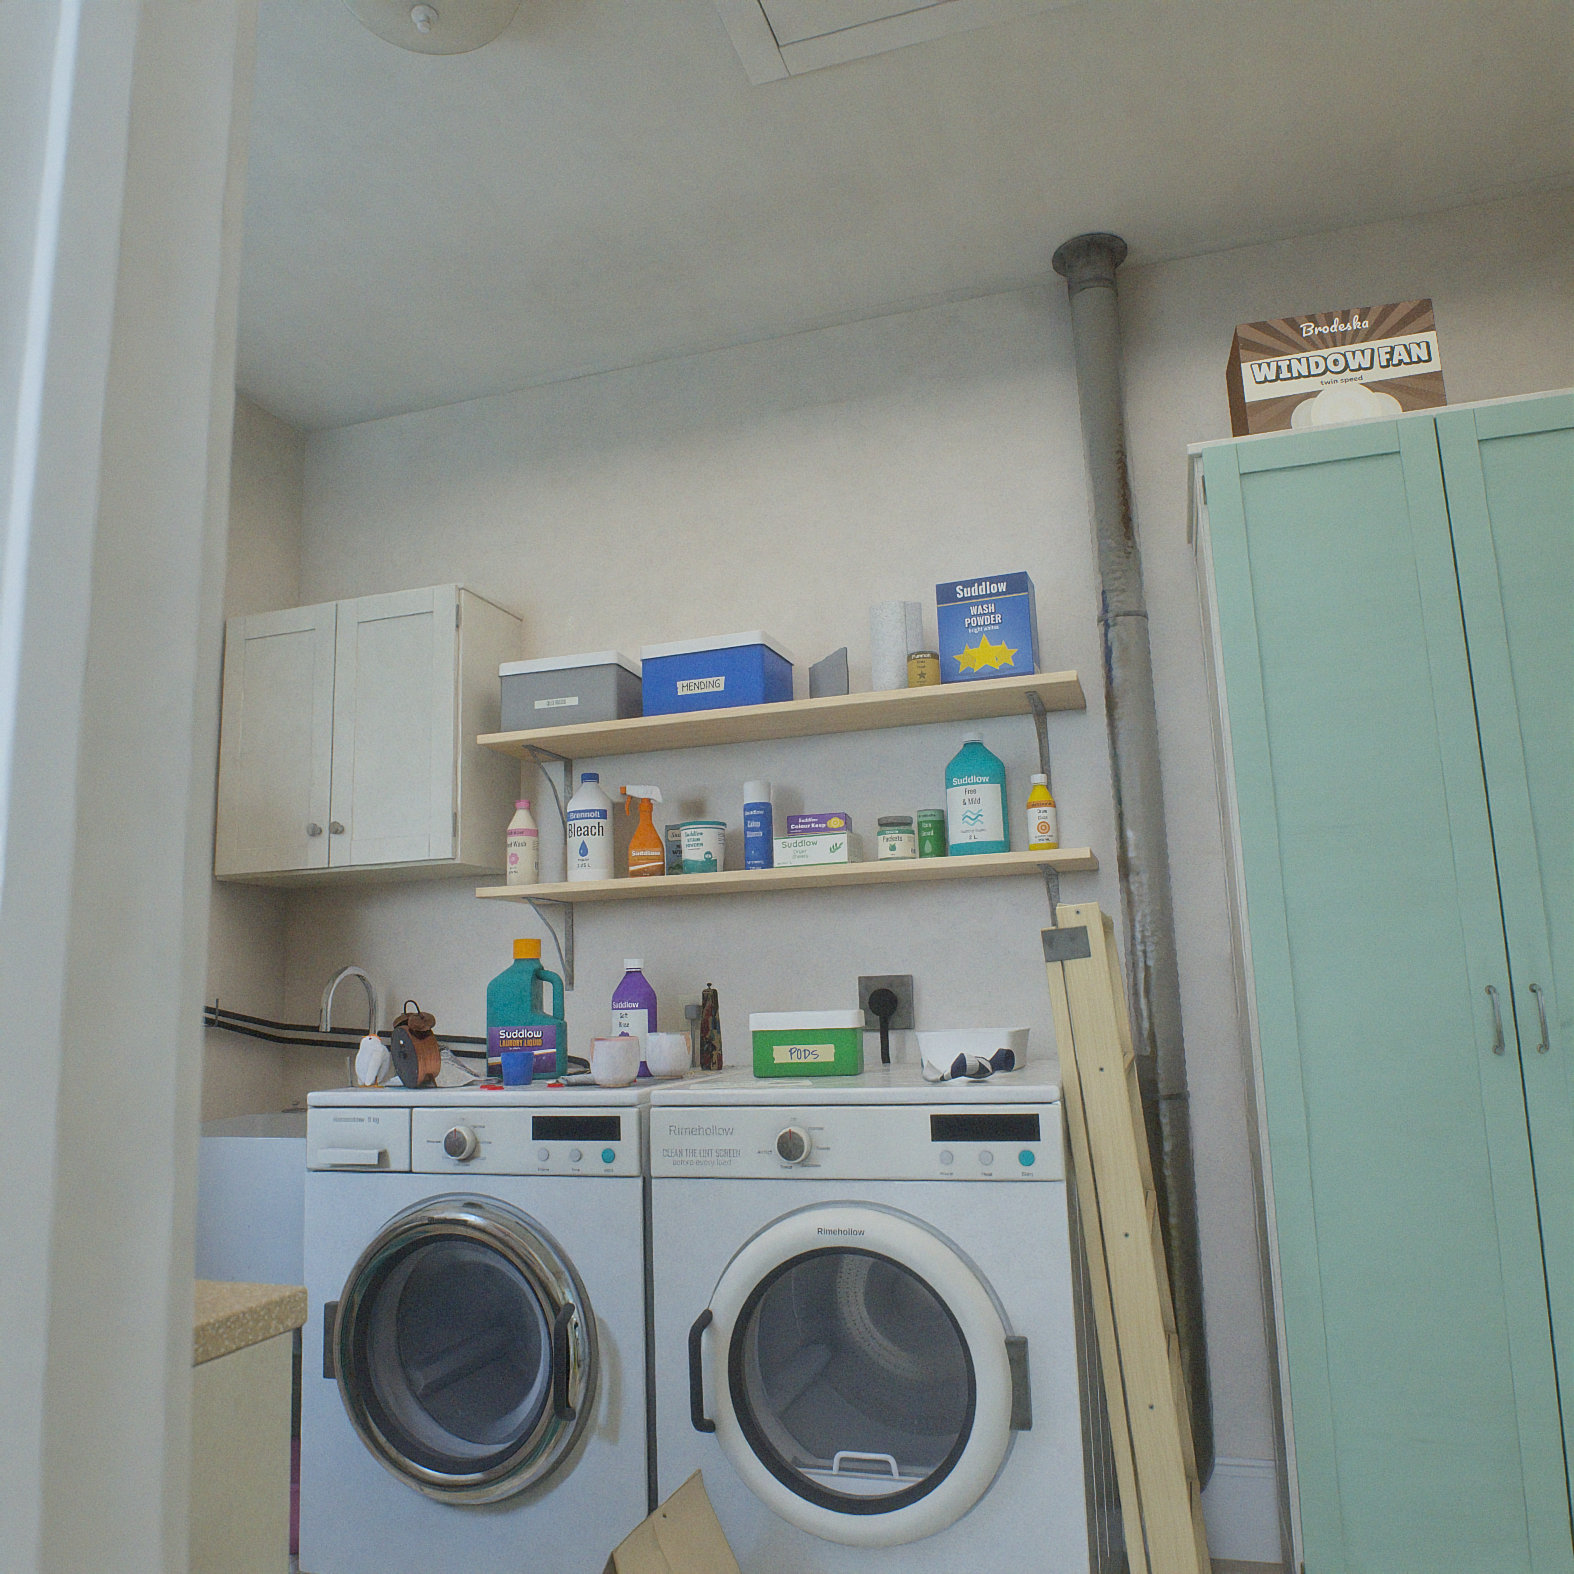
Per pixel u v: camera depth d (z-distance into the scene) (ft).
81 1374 1.545
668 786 9.891
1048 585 9.190
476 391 10.945
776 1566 6.247
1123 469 8.730
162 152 1.860
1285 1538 7.069
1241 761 6.960
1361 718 6.819
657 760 9.957
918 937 9.083
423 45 6.452
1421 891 6.590
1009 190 8.421
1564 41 7.115
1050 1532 5.878
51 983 1.519
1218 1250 8.136
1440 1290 6.270
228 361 1.992
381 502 11.217
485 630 9.964
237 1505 3.039
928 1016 8.971
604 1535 6.546
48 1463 1.486
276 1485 3.174
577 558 10.481
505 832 9.999
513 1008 8.235
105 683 1.684
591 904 9.940
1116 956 7.642
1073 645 9.063
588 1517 6.589
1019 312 9.595
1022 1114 6.204
